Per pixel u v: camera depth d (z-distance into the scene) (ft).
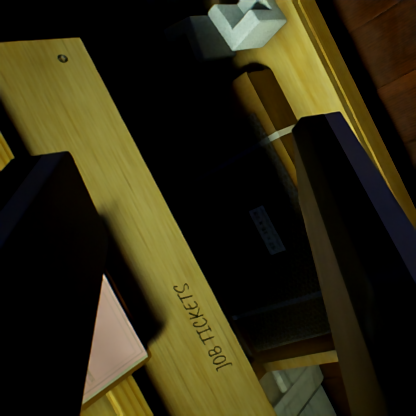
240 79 2.404
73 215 0.219
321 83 2.435
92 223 0.241
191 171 2.761
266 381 3.583
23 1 3.118
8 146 1.084
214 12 2.306
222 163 2.626
